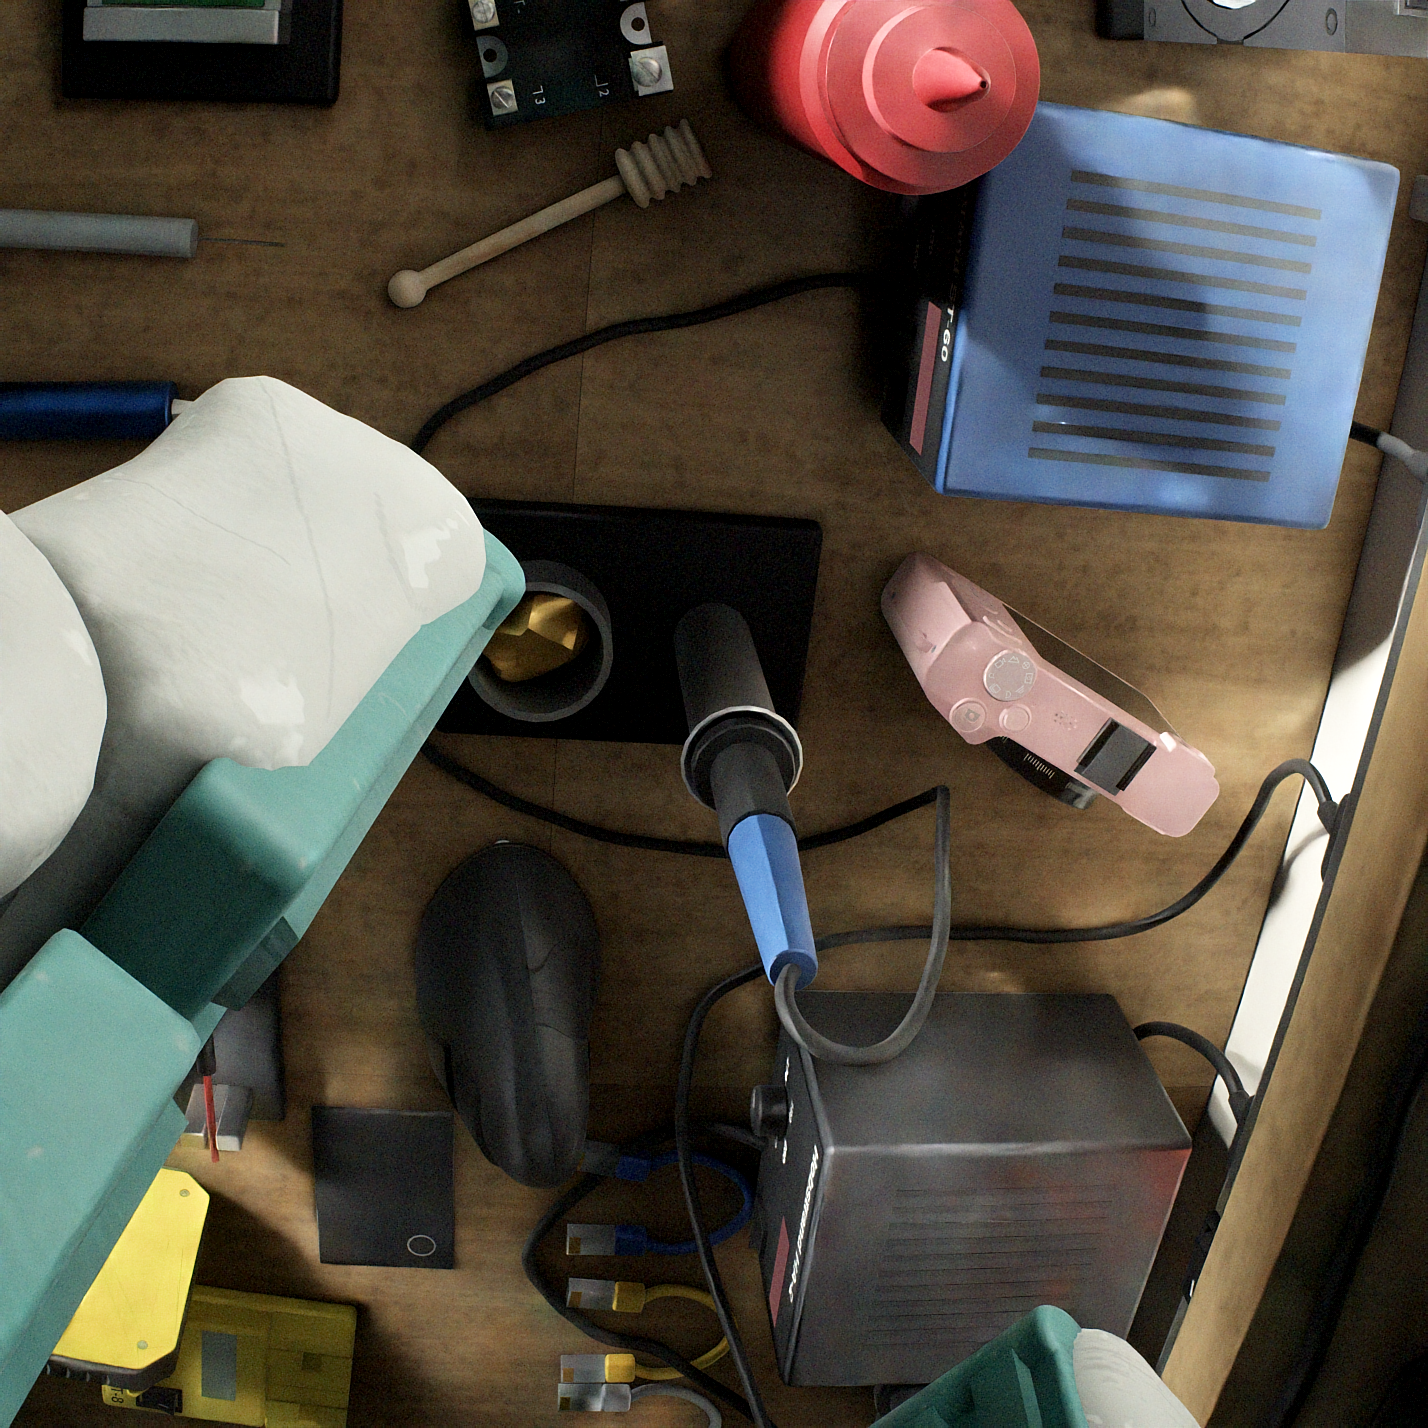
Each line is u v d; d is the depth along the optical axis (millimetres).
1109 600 557
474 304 493
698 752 439
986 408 432
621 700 543
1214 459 444
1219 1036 648
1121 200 410
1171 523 547
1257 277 422
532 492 521
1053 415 434
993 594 552
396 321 493
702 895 593
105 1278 559
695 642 505
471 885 563
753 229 491
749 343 507
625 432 516
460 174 475
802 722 566
